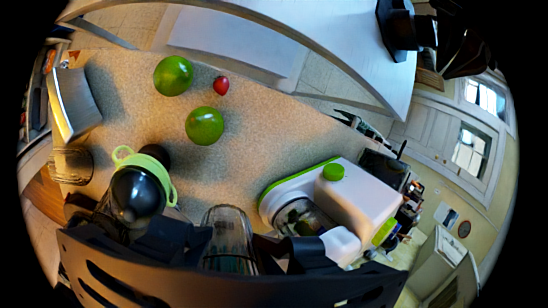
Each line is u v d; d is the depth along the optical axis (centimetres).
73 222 8.5
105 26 38.8
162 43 62.0
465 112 85.9
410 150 176.4
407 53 30.5
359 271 5.1
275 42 79.0
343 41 21.7
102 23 35.2
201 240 9.1
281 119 27.6
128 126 17.6
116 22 43.3
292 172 33.7
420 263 54.9
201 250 9.6
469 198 73.4
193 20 56.6
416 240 108.2
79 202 13.4
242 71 89.1
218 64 81.7
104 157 16.9
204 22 59.6
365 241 20.5
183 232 6.0
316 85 129.2
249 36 72.3
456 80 90.4
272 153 29.8
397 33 21.5
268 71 88.3
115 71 13.3
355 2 18.4
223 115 23.5
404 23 17.6
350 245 17.3
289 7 16.3
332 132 33.8
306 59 115.4
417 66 119.3
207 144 19.7
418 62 118.1
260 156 29.0
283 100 26.3
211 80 20.6
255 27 70.8
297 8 16.7
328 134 33.5
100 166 16.9
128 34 54.8
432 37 14.2
